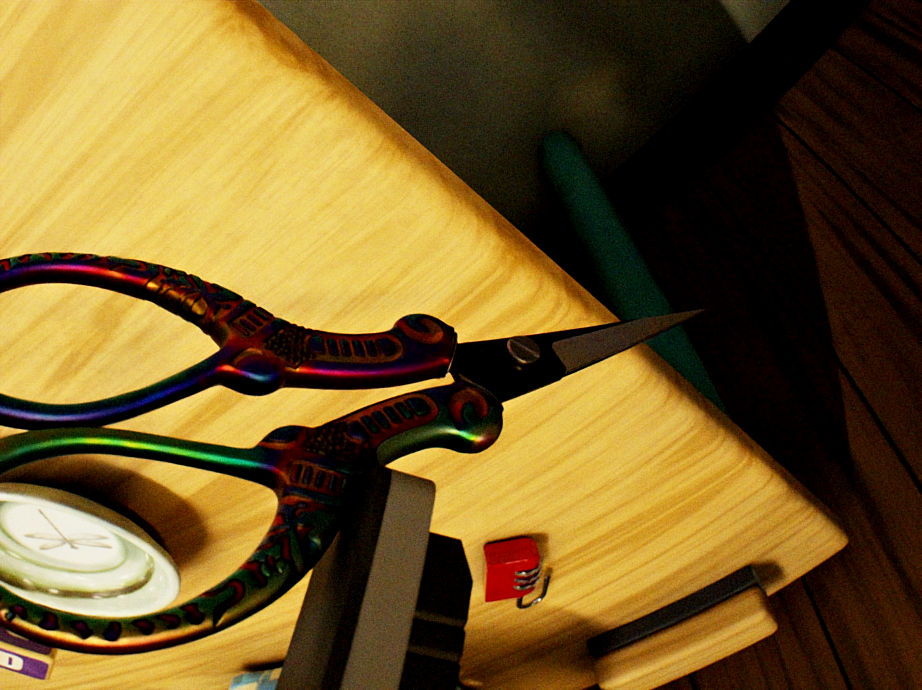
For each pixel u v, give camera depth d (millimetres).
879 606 261
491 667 315
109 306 199
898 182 458
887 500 308
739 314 521
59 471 233
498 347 102
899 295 400
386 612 54
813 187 536
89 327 202
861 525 311
